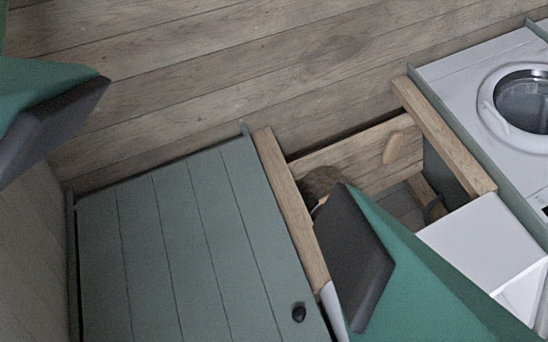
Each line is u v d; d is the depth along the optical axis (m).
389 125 1.950
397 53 2.014
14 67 0.053
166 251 1.362
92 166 1.531
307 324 1.228
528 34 2.316
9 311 0.951
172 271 1.318
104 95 1.449
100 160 1.536
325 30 1.767
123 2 1.358
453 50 2.192
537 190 1.627
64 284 1.276
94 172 1.544
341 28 1.801
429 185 2.204
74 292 1.281
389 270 0.063
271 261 1.351
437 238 1.481
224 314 1.238
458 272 0.063
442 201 2.146
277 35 1.670
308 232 1.497
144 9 1.397
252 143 1.673
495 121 1.804
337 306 1.315
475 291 0.057
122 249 1.362
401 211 2.175
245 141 1.677
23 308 1.012
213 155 1.625
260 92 1.740
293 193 1.603
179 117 1.614
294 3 1.648
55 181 1.462
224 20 1.542
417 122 1.925
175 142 1.650
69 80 0.061
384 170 2.065
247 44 1.624
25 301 1.031
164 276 1.306
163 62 1.499
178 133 1.640
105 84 0.075
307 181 1.800
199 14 1.491
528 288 1.580
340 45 1.835
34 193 1.272
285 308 1.255
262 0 1.580
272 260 1.353
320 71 1.841
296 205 1.568
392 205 2.197
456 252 1.447
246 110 1.744
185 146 1.678
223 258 1.352
